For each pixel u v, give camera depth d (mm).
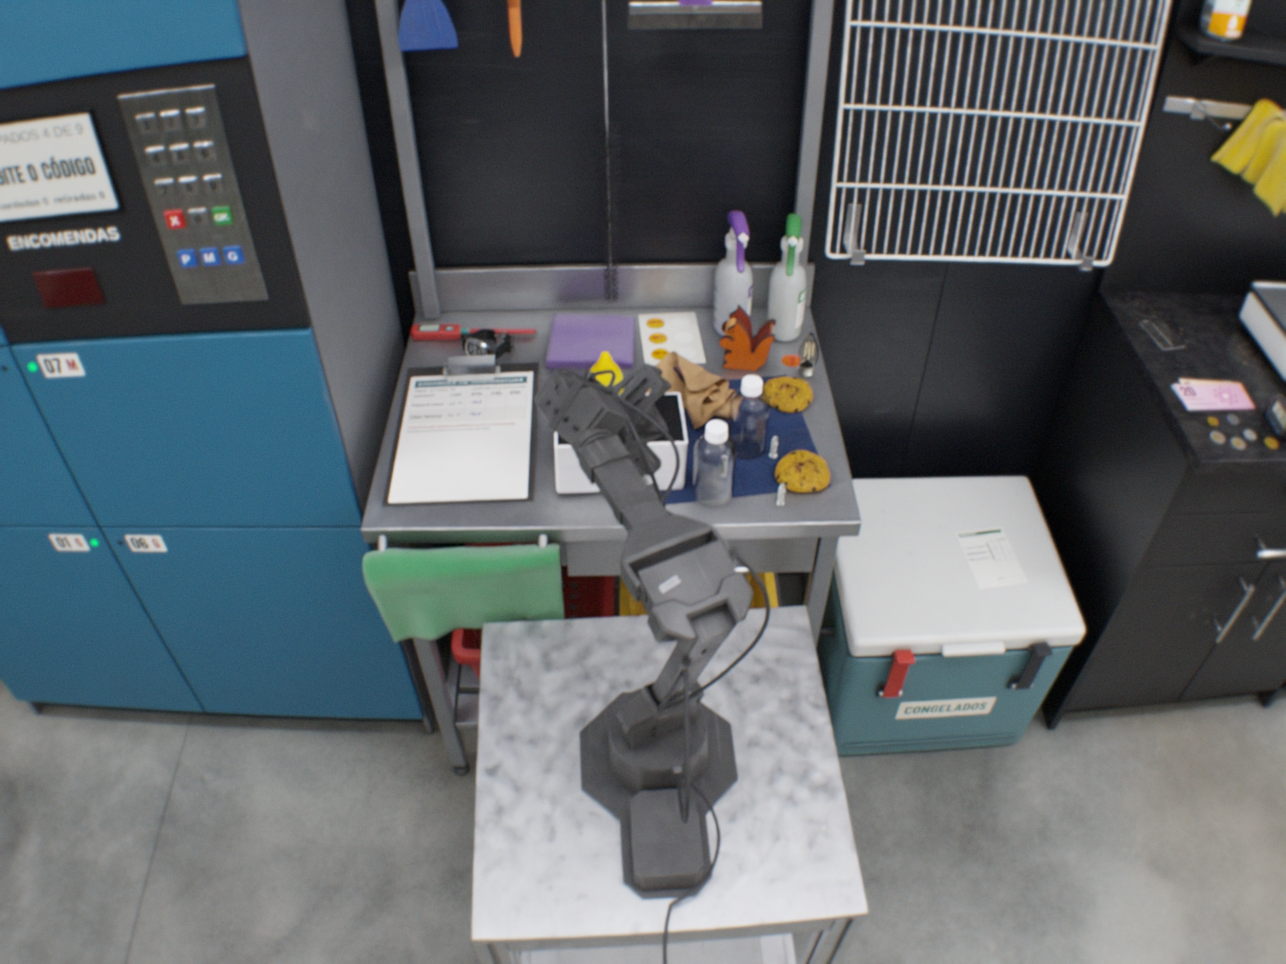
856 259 1693
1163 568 1671
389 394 1773
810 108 1531
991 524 1932
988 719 1940
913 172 1654
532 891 1141
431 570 1425
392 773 2006
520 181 1663
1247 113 1520
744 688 1355
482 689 1356
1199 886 1759
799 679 1364
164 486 1521
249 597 1719
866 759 2024
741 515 1449
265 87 1110
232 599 1724
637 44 1496
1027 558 1865
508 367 1699
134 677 1911
